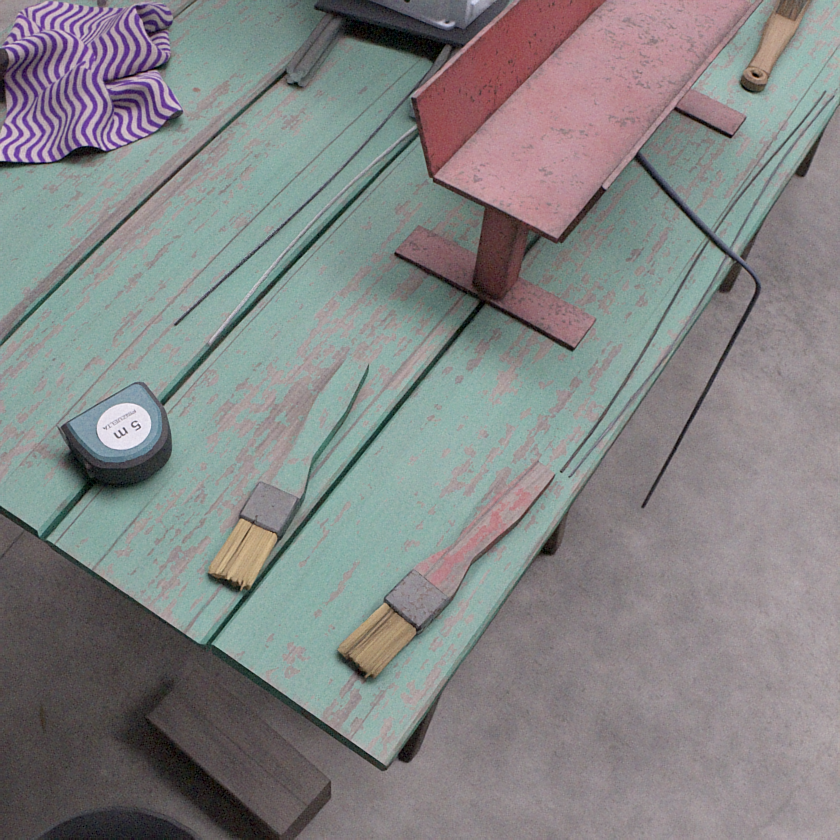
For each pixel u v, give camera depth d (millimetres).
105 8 963
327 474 771
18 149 889
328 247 843
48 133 896
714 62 921
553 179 716
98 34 920
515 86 747
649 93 748
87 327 823
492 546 746
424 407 788
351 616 733
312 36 908
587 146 728
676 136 884
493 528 738
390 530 754
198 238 851
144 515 764
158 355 811
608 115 740
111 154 890
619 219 849
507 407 786
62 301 833
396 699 712
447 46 899
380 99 904
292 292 828
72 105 876
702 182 864
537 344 805
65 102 884
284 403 792
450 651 723
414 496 763
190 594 742
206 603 740
